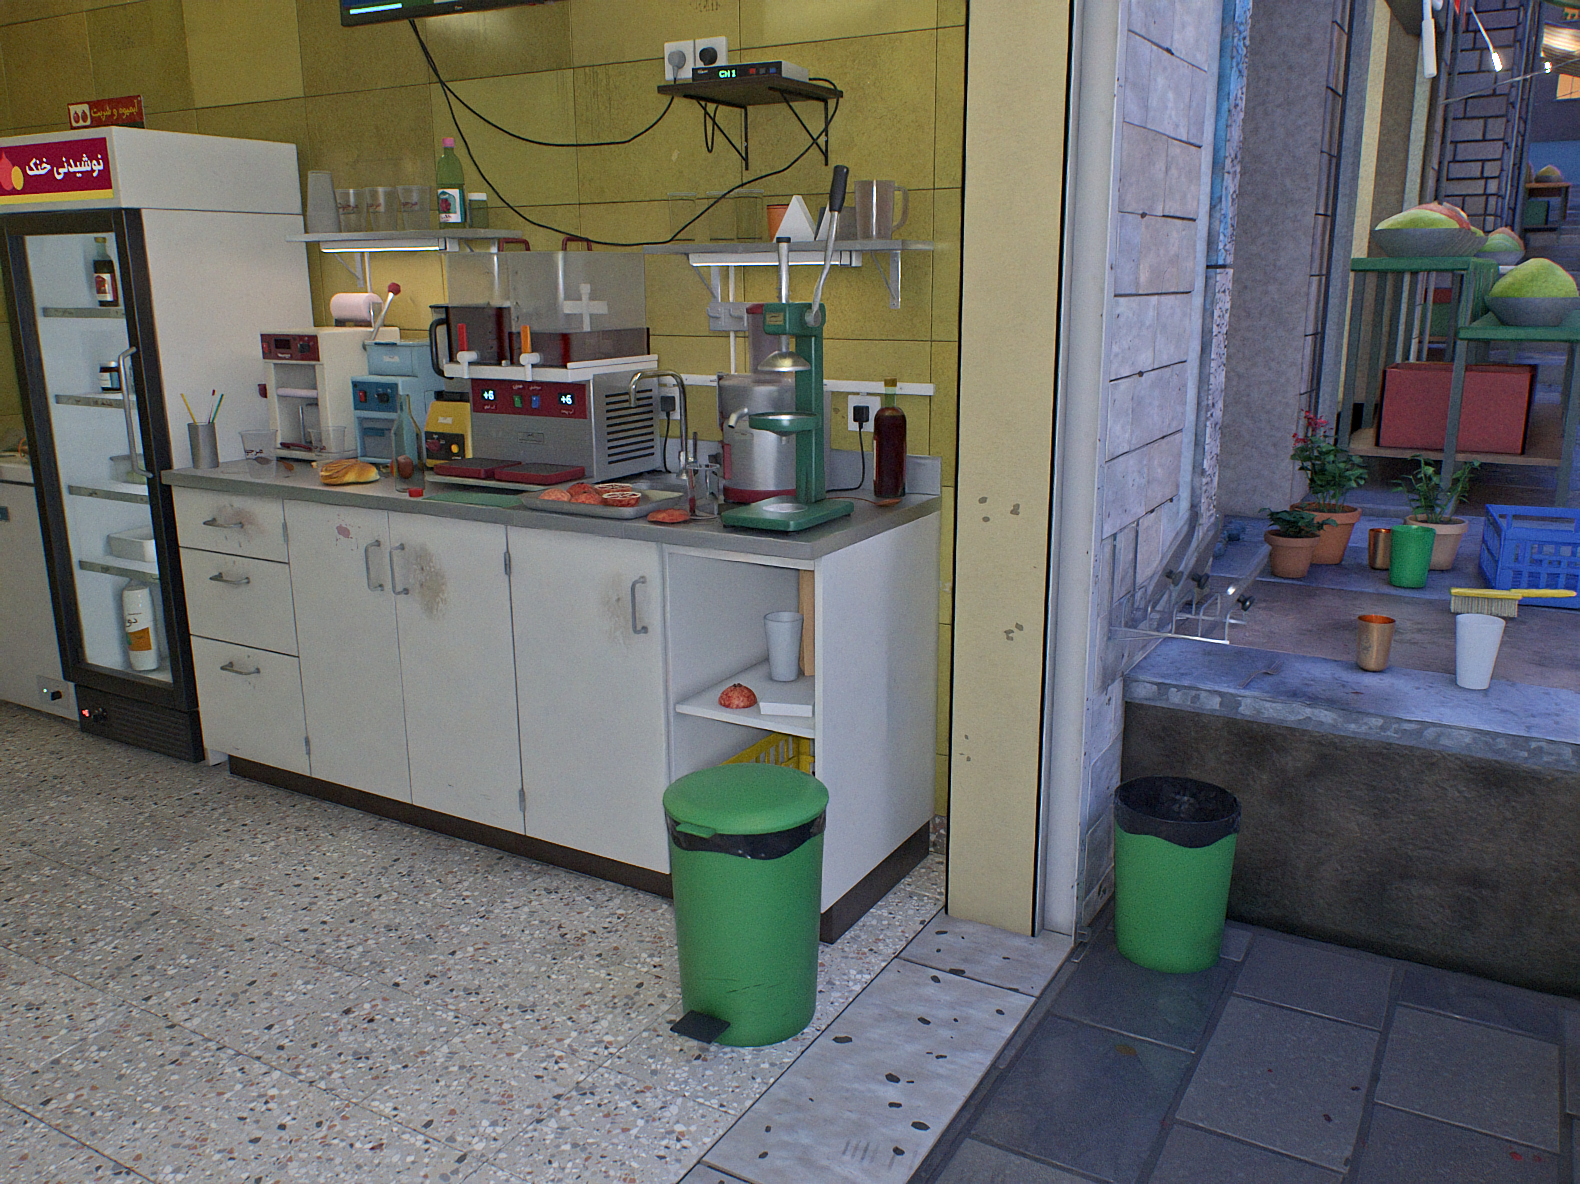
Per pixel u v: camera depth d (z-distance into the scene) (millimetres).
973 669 2715
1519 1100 2223
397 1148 2122
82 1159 2101
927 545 2935
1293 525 3664
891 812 2931
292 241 3639
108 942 2787
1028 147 2424
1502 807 2514
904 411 2977
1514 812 2504
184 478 3387
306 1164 2085
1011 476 2580
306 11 3654
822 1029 2449
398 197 3626
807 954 2403
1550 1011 2486
